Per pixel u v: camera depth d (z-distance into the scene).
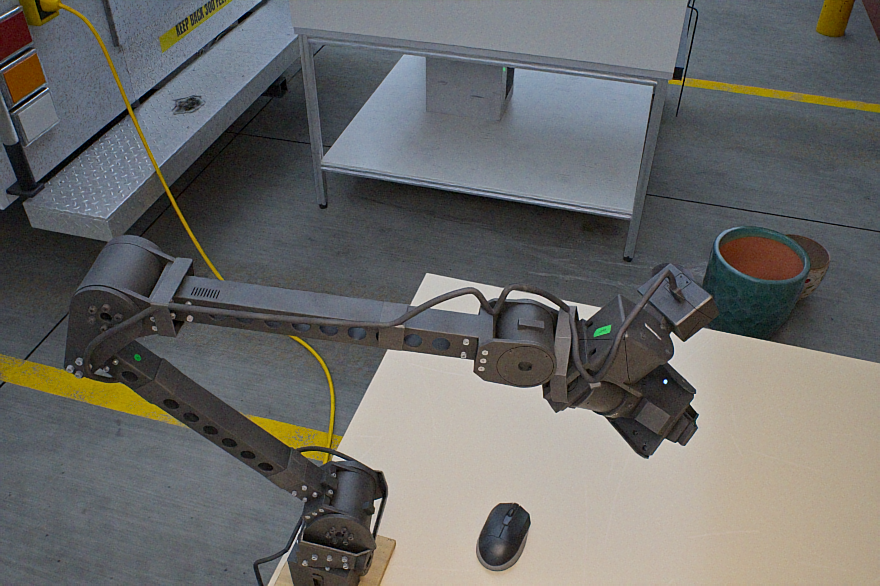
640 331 0.722
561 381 0.746
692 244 2.973
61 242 2.980
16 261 2.890
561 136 3.140
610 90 3.457
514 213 3.125
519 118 3.254
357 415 1.285
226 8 3.177
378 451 1.229
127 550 1.978
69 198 2.282
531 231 3.033
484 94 3.170
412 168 2.952
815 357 1.386
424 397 1.315
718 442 1.241
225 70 2.942
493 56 2.515
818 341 2.568
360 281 2.802
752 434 1.253
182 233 3.022
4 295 2.741
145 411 2.335
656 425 0.783
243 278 2.814
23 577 1.914
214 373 2.456
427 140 3.113
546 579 1.062
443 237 3.003
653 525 1.126
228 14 3.201
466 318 0.751
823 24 4.536
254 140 3.569
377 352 2.530
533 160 2.998
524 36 2.436
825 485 1.176
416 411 1.292
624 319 0.718
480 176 2.910
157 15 2.714
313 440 2.255
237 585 1.909
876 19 4.625
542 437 1.250
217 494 2.112
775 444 1.237
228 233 3.022
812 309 2.690
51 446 2.231
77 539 2.000
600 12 2.321
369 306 0.748
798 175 3.355
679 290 0.741
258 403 2.362
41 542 1.991
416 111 3.299
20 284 2.787
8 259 2.899
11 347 2.540
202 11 3.008
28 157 2.260
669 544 1.102
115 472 2.164
